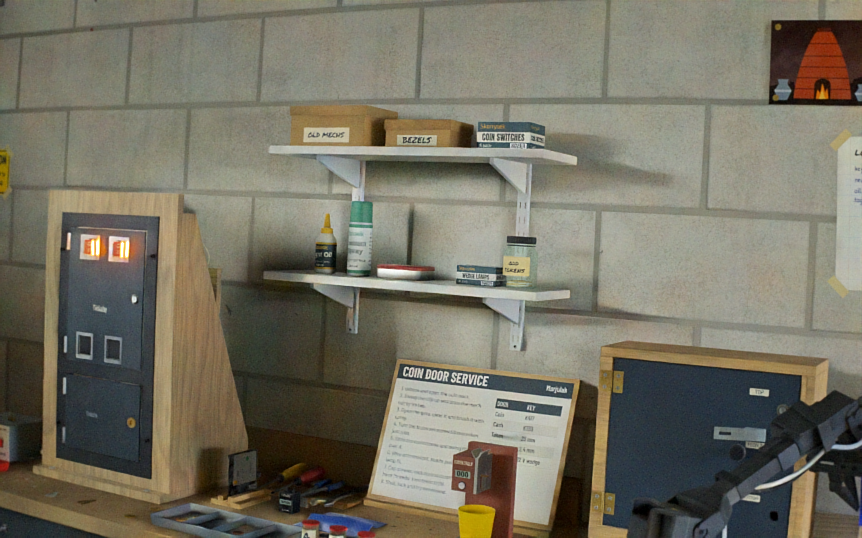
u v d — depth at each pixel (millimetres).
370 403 2586
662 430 1992
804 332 2122
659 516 1396
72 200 2458
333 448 2612
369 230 2456
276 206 2702
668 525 1384
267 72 2712
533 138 2263
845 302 2081
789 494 1883
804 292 2120
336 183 2620
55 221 2485
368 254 2459
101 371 2417
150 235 2342
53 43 3070
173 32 2856
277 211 2701
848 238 2076
